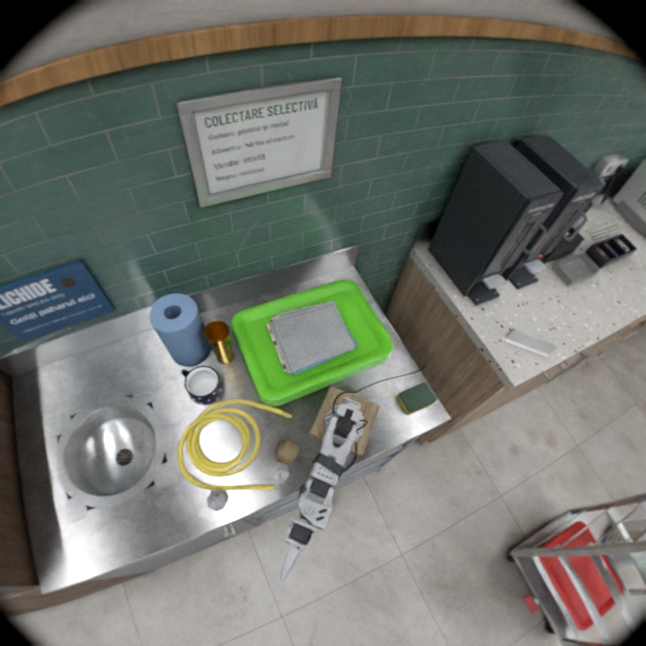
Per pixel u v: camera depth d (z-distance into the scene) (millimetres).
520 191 915
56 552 784
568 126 1145
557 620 1398
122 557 800
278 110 721
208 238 926
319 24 596
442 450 1905
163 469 909
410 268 1430
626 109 1182
